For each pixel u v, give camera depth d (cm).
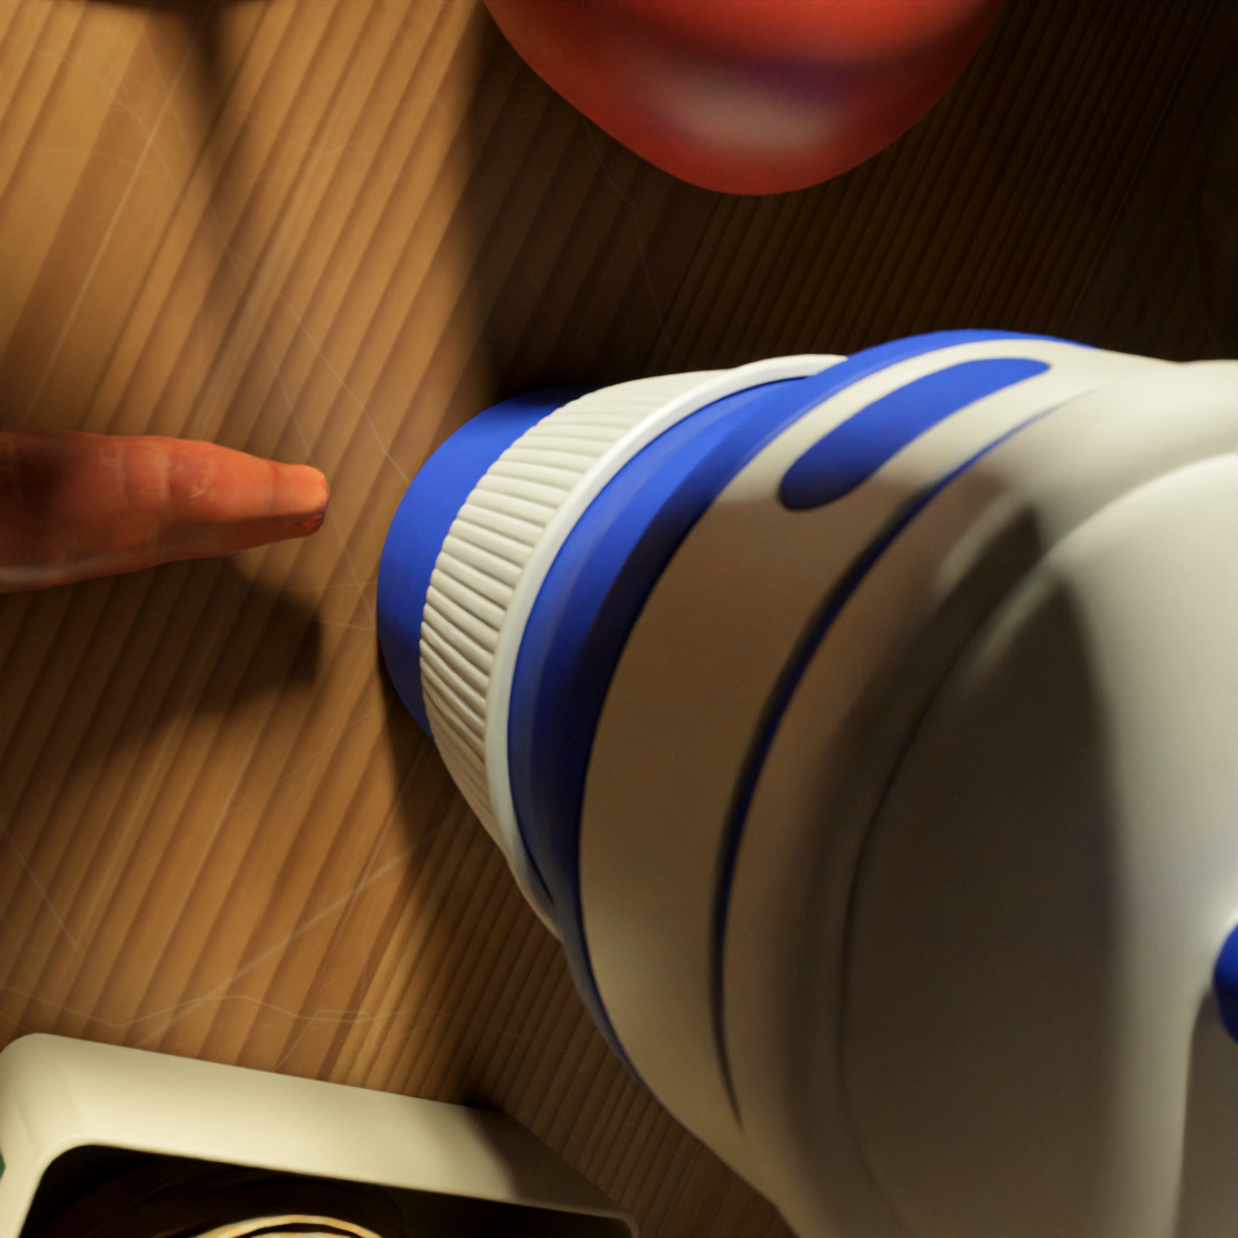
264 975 24.6
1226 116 22.0
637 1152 28.4
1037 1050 13.5
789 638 13.8
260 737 23.8
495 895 26.1
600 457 18.5
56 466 20.1
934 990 13.1
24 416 21.4
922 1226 13.9
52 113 20.8
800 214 25.9
